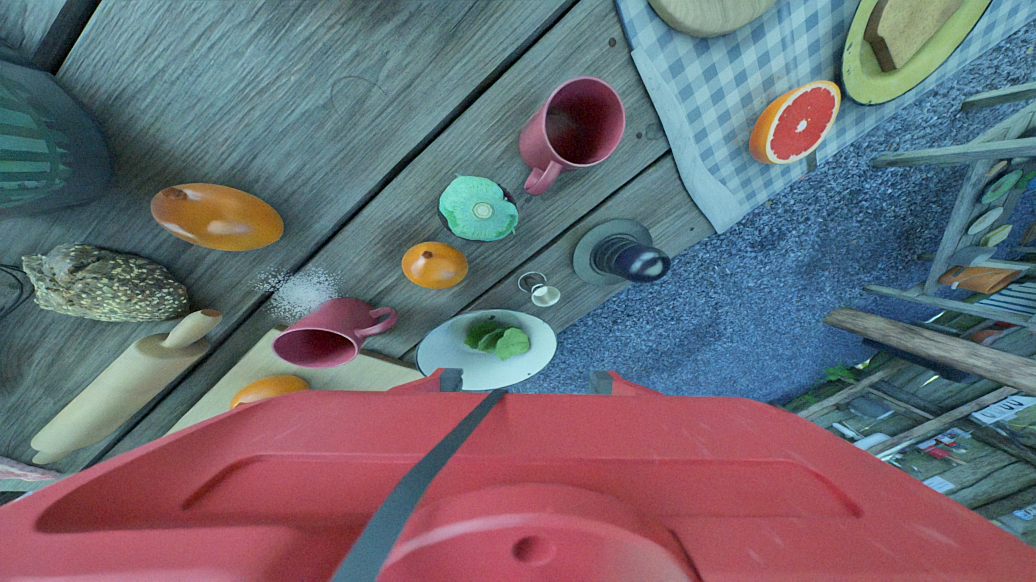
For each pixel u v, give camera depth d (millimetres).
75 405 289
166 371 294
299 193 264
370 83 231
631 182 353
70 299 235
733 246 1457
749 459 64
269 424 73
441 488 55
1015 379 1506
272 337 330
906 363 2798
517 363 448
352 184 271
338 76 223
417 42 223
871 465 62
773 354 2492
